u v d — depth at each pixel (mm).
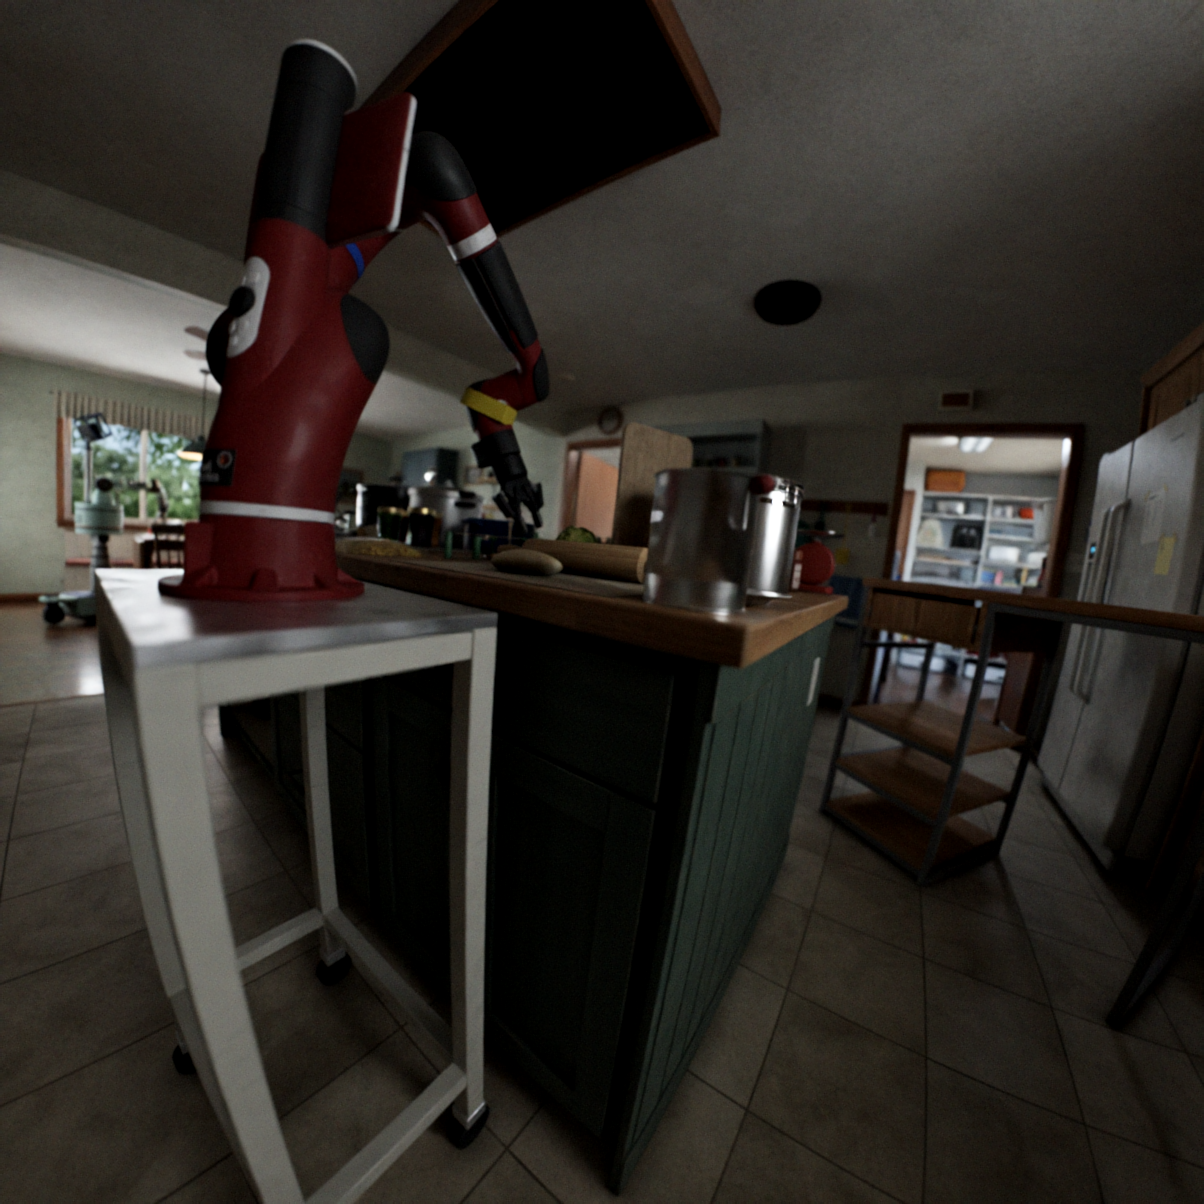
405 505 1926
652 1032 465
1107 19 635
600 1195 508
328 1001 750
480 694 452
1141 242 1206
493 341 2953
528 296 2344
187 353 2780
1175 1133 491
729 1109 639
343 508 6053
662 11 819
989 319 1909
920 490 4533
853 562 2992
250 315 370
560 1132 590
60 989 617
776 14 839
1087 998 807
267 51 957
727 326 2455
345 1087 606
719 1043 761
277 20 872
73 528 3673
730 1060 727
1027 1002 818
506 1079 664
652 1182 528
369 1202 460
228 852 1087
